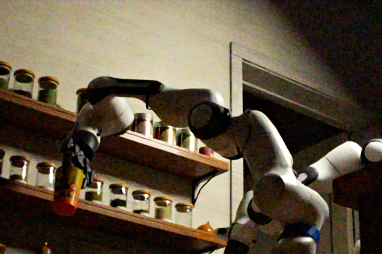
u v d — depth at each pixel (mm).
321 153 4283
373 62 4190
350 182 1368
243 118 2246
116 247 2871
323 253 4101
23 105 2612
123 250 2879
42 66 2908
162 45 3301
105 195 2910
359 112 3995
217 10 3567
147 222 2778
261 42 3682
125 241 2902
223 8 3595
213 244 2952
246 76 3688
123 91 2449
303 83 3754
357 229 3995
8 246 2609
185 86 3311
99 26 3128
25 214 2686
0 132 2720
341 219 4039
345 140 4182
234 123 2254
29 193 2528
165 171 3096
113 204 2794
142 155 2961
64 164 2359
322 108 3964
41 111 2649
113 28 3168
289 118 4837
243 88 3793
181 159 2988
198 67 3388
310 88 3793
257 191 2039
